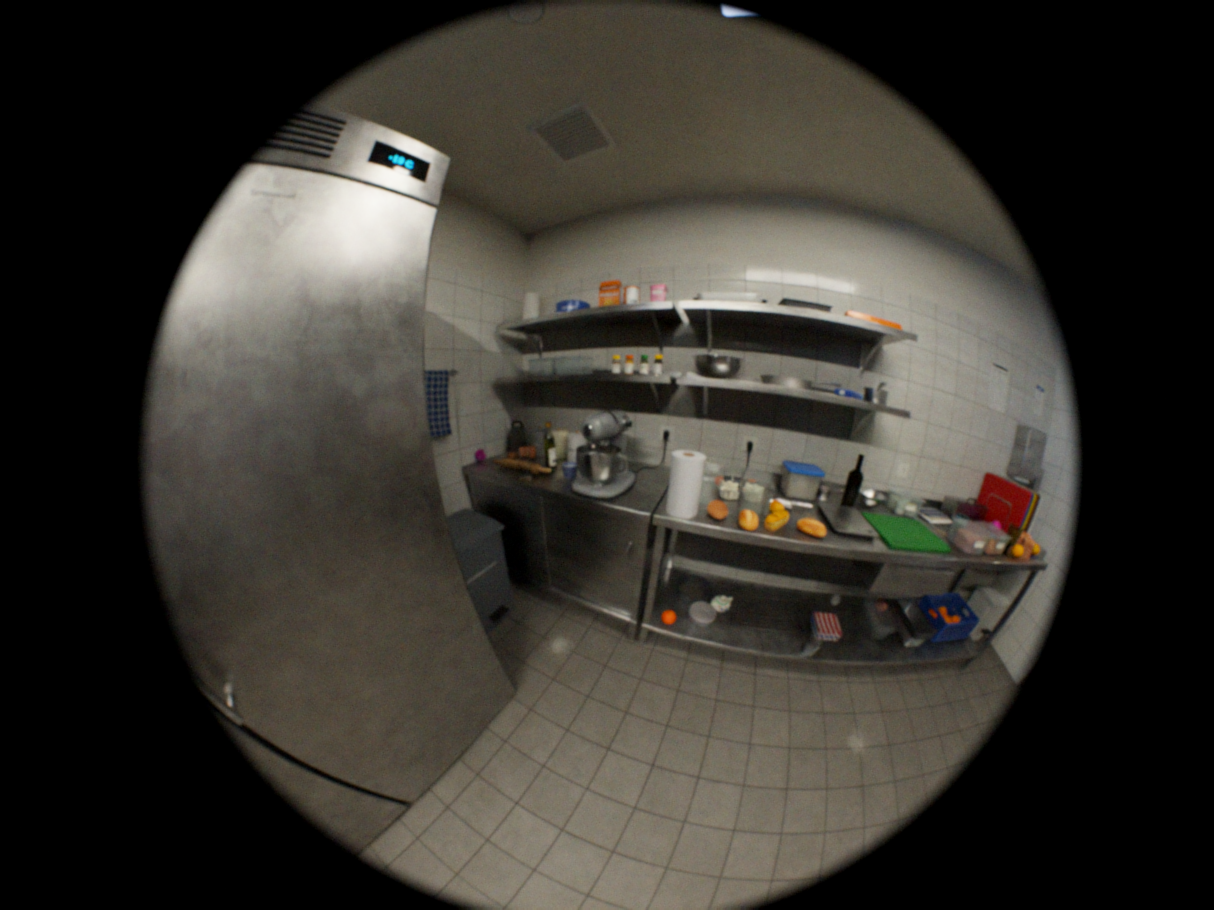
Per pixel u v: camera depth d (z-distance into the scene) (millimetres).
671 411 1410
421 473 487
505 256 1329
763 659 1027
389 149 161
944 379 632
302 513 247
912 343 696
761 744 584
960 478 663
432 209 322
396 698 365
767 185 718
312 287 191
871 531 668
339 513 316
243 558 133
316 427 265
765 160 554
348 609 312
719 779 479
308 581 244
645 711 836
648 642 1234
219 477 105
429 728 430
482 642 686
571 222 1288
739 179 738
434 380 1081
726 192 868
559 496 1103
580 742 686
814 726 576
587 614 1435
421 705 429
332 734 169
